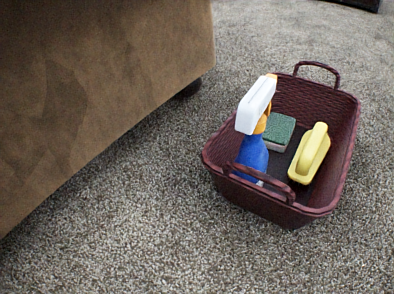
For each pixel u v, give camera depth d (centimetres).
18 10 20.0
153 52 45.5
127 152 56.5
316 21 110.8
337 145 44.5
